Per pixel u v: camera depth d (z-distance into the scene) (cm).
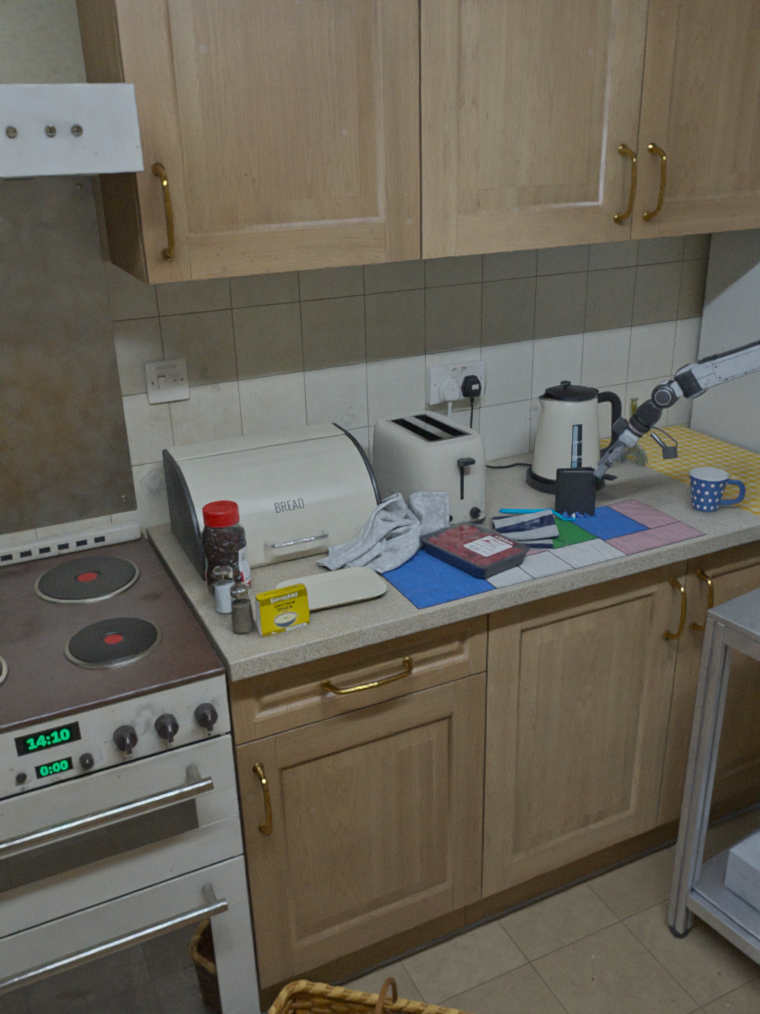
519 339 220.8
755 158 192.5
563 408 201.1
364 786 170.8
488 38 158.2
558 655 181.2
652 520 191.7
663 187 179.2
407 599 162.7
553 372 228.6
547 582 168.5
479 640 170.6
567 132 171.1
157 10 134.7
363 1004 174.0
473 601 162.3
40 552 182.9
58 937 148.2
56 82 160.4
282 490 177.6
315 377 201.0
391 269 200.1
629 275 228.5
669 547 179.8
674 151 183.5
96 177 168.3
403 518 185.1
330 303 196.6
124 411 185.3
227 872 158.9
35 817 138.9
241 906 162.9
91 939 151.2
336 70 149.0
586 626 182.1
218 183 147.0
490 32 158.0
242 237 151.5
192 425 192.5
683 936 203.6
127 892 151.1
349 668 160.3
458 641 168.9
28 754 135.5
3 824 137.0
